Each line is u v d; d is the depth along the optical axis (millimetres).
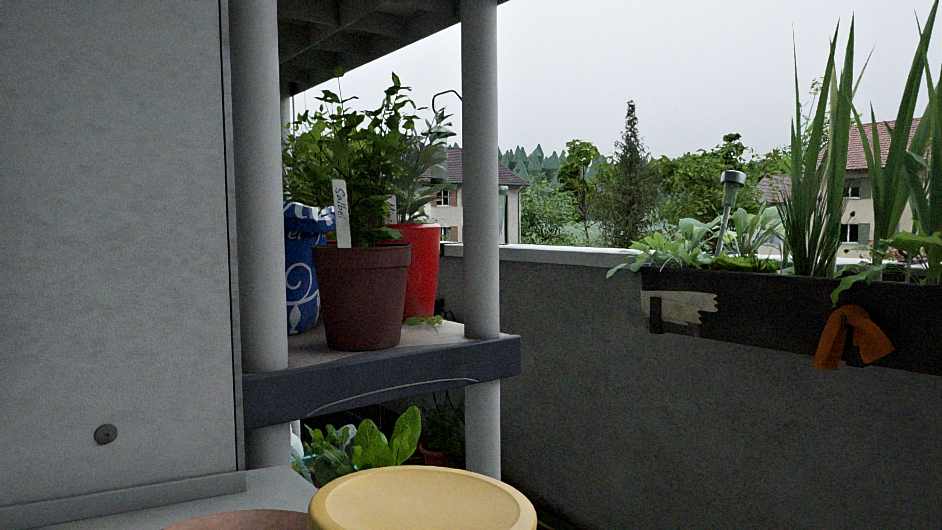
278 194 578
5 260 391
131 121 430
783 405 1512
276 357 581
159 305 446
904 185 1260
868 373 1361
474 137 711
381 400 633
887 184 1243
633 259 1796
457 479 215
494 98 714
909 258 1232
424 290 836
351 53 983
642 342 1830
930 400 1273
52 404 410
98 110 417
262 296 571
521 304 2237
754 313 1336
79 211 414
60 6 402
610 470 1951
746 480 1597
